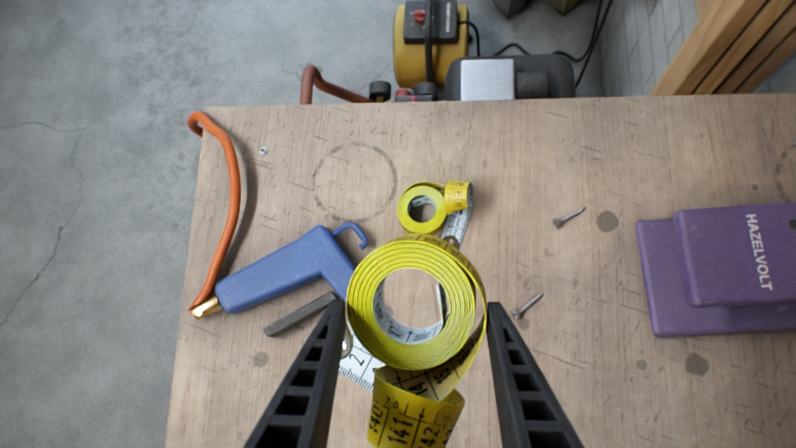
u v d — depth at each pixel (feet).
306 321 1.775
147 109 5.445
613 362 1.656
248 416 1.716
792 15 1.777
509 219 1.797
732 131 1.802
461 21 4.478
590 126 1.852
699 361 1.634
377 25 5.441
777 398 1.590
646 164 1.801
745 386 1.606
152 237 5.095
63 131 5.471
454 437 1.645
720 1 1.831
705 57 1.973
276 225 1.868
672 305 1.638
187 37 5.615
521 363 0.576
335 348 0.599
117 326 4.910
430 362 0.670
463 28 4.479
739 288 1.382
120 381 4.782
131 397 4.737
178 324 4.862
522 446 0.458
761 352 1.625
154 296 4.948
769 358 1.619
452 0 4.460
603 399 1.633
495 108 1.901
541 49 5.208
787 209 1.420
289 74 5.395
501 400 0.552
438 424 0.610
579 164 1.822
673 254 1.675
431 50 4.348
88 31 5.749
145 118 5.421
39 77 5.661
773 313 1.606
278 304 1.798
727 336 1.645
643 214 1.760
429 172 1.864
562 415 0.491
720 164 1.778
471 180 1.843
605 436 1.607
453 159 1.868
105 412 4.726
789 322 1.596
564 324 1.697
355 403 1.696
